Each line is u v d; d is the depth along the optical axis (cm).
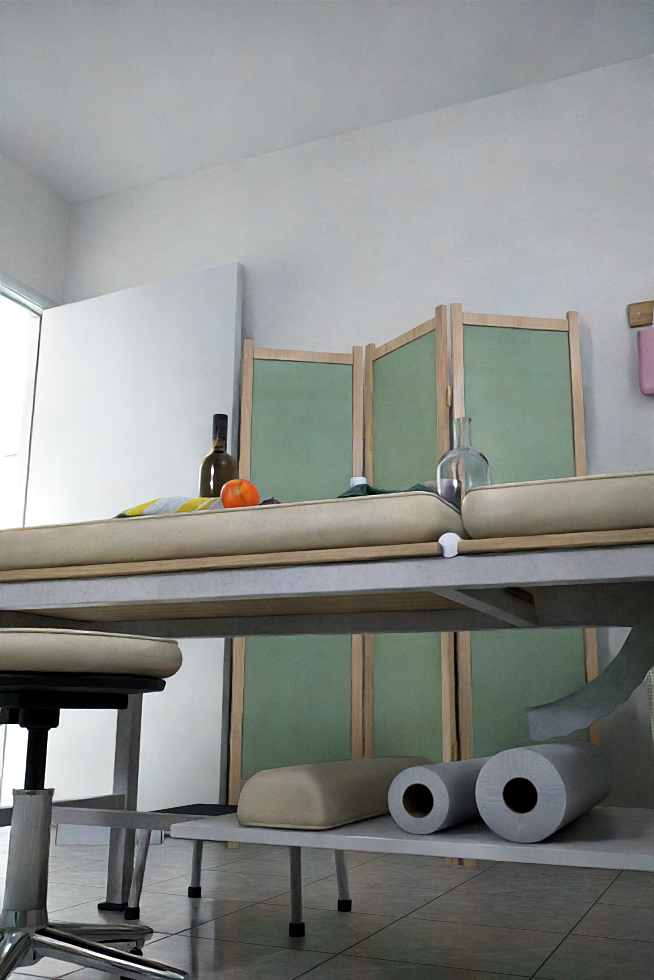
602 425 297.9
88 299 380.2
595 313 306.7
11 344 671.5
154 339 358.8
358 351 326.8
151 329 360.6
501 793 115.8
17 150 376.0
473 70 326.9
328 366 324.8
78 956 118.6
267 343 356.5
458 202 336.1
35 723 126.6
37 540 144.0
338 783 130.7
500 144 334.2
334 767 136.0
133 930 137.1
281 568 128.1
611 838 119.2
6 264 374.4
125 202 401.6
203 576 132.9
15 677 113.9
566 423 289.1
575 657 272.7
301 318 352.7
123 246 396.7
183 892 214.3
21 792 124.5
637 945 168.6
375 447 314.7
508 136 333.6
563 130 325.4
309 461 316.0
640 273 303.5
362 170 355.8
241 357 359.9
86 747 333.5
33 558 144.0
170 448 343.9
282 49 317.4
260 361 321.6
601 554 111.2
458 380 286.3
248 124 358.0
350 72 328.5
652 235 304.6
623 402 296.8
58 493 365.6
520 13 300.2
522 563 114.8
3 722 130.9
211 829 127.3
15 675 114.0
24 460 382.3
